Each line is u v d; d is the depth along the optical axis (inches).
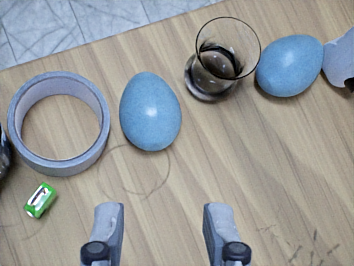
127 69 22.46
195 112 22.51
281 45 21.60
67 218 20.66
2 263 19.90
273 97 23.25
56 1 56.33
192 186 21.75
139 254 20.78
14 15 55.21
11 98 21.38
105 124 19.79
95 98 20.08
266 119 22.96
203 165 22.03
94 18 56.58
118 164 21.47
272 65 21.44
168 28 23.20
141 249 20.84
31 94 20.31
